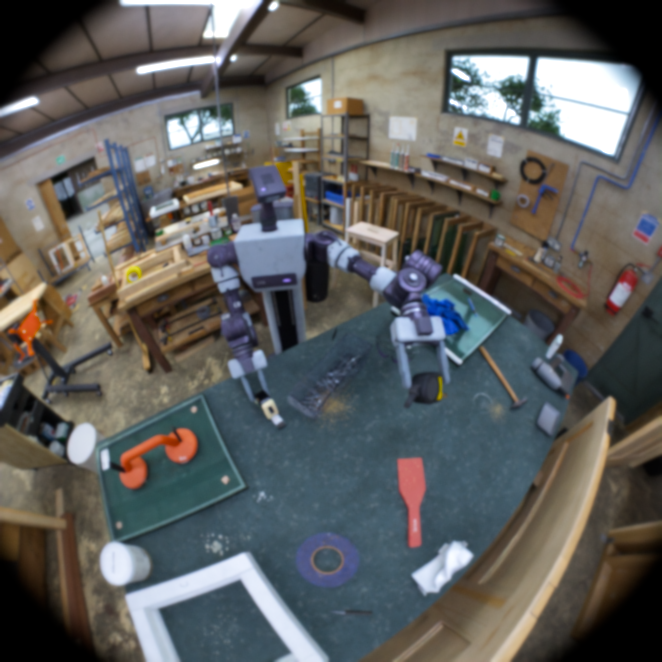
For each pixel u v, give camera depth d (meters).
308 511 0.538
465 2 0.750
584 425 0.751
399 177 2.714
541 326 1.889
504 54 0.916
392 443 0.676
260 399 0.698
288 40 2.105
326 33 1.950
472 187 1.890
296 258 0.917
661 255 0.678
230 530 0.481
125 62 1.315
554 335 1.554
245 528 0.491
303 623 0.307
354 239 3.320
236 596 0.345
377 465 0.630
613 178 0.815
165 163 3.833
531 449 0.599
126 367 1.887
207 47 1.772
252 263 0.906
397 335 0.509
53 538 0.660
